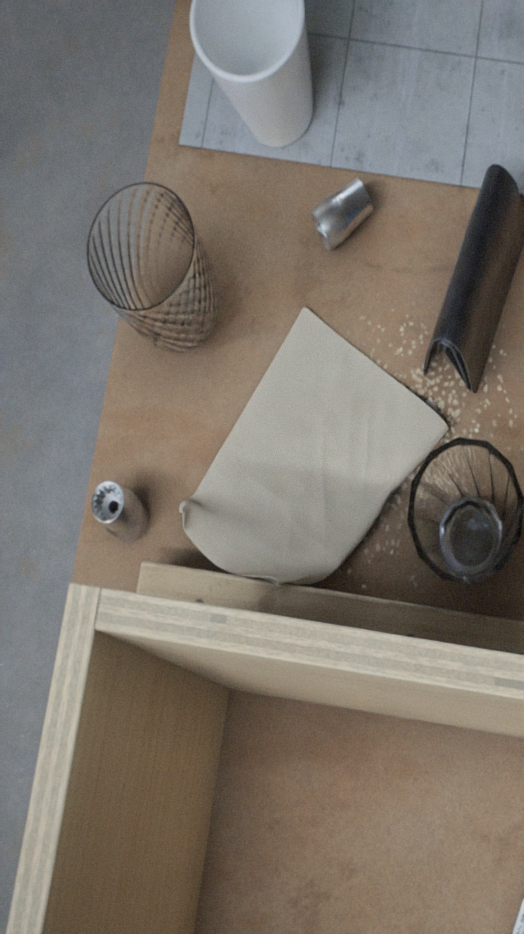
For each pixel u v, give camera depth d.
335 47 0.876
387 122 0.862
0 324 1.774
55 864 0.517
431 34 0.877
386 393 0.818
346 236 0.830
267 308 0.835
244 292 0.837
